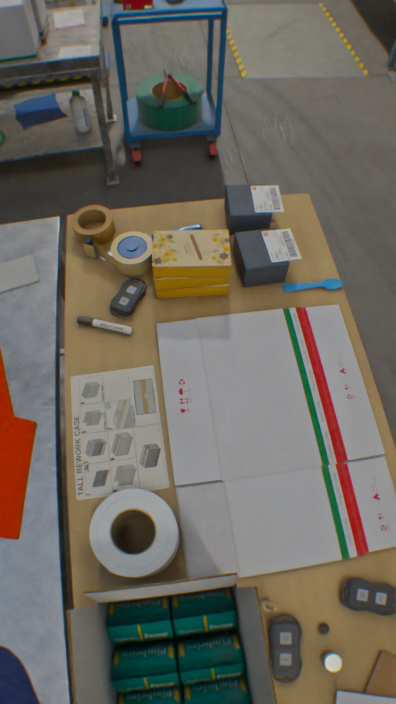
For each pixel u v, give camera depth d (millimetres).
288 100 2896
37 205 2396
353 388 1003
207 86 2559
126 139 2411
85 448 934
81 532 858
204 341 1046
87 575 823
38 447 932
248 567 832
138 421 964
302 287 1121
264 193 1173
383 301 2158
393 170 2603
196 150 2620
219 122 2402
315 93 2950
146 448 938
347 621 796
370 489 902
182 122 2392
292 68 3096
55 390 992
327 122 2795
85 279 1127
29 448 928
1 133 2327
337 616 800
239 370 1016
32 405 973
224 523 868
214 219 1227
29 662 748
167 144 2642
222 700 565
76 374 1010
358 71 3119
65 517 1506
